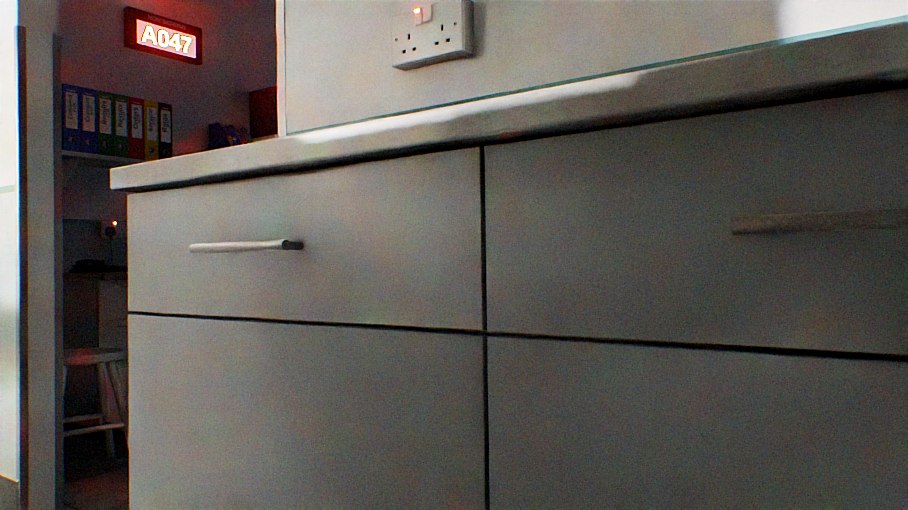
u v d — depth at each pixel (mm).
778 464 470
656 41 905
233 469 831
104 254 3666
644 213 527
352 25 1238
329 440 732
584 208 557
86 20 3617
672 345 527
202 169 834
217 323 852
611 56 942
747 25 838
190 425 885
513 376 596
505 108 576
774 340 472
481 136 594
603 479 546
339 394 724
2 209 2139
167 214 919
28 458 2074
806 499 460
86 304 3049
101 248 3653
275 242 720
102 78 3678
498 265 606
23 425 2063
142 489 953
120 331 3062
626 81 513
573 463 562
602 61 950
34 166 2104
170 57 3966
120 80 3757
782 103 485
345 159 711
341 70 1255
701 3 871
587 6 964
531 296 586
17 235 2068
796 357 464
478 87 1074
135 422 964
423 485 656
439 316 645
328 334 734
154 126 3597
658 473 520
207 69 4197
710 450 497
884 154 434
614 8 940
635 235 531
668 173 516
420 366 658
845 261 447
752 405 480
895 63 413
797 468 463
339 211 725
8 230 2112
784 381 468
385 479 685
